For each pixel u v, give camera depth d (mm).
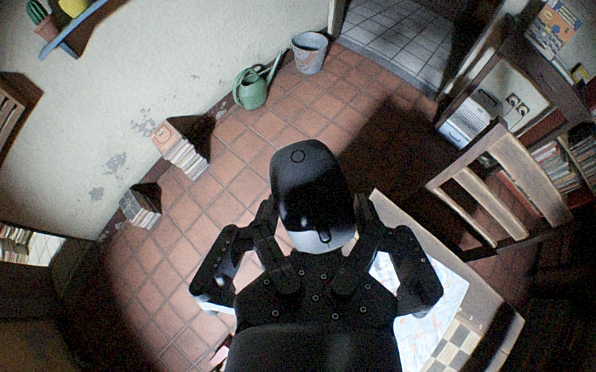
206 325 951
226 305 93
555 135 577
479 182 419
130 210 973
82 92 520
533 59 472
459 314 340
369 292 91
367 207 153
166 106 975
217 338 926
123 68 630
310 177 156
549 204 275
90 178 766
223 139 1344
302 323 59
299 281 91
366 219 141
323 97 1456
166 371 812
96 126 668
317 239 163
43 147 452
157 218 1142
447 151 1311
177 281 1033
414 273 99
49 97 391
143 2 497
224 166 1277
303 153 164
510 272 986
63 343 621
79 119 570
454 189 1213
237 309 87
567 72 385
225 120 1397
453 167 444
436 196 560
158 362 830
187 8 674
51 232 617
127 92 722
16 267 583
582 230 640
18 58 192
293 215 159
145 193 1205
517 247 401
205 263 109
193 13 718
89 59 468
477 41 847
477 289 356
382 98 1460
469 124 1073
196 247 1107
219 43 973
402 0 2190
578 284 449
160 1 551
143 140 973
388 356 51
